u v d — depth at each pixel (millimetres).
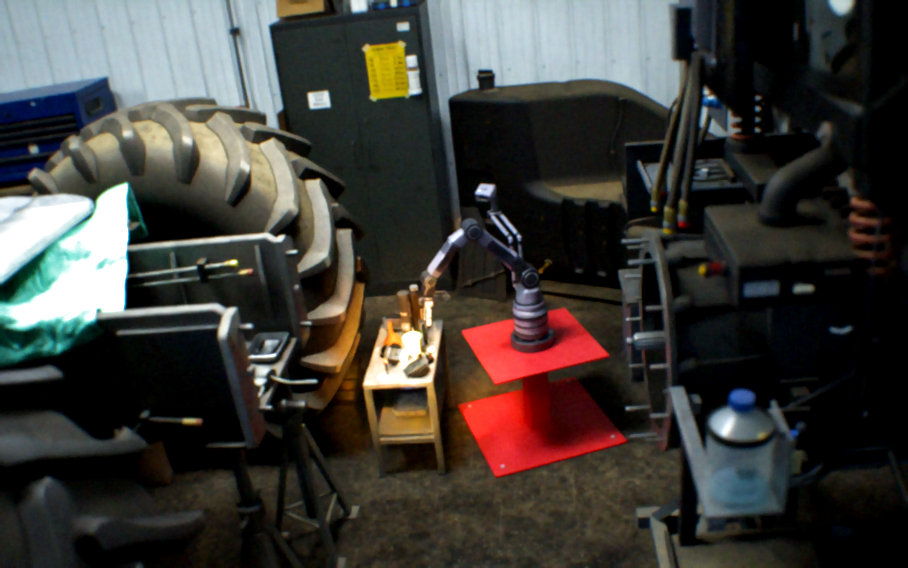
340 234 3772
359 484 3814
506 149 5111
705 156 3088
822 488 3412
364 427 4239
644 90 5406
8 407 1766
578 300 5284
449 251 3569
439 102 5533
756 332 2349
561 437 3957
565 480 3682
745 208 2074
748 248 1850
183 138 3310
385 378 3668
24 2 5396
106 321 2417
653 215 3203
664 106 5245
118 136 3432
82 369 2498
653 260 2453
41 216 2967
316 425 4301
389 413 3927
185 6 5365
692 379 2360
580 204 5019
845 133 1625
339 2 4852
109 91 5492
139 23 5425
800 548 2435
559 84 5203
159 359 2438
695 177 2907
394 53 4949
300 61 5005
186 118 3584
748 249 1845
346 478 3865
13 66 5601
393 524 3536
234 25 5405
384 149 5214
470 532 3440
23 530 1571
